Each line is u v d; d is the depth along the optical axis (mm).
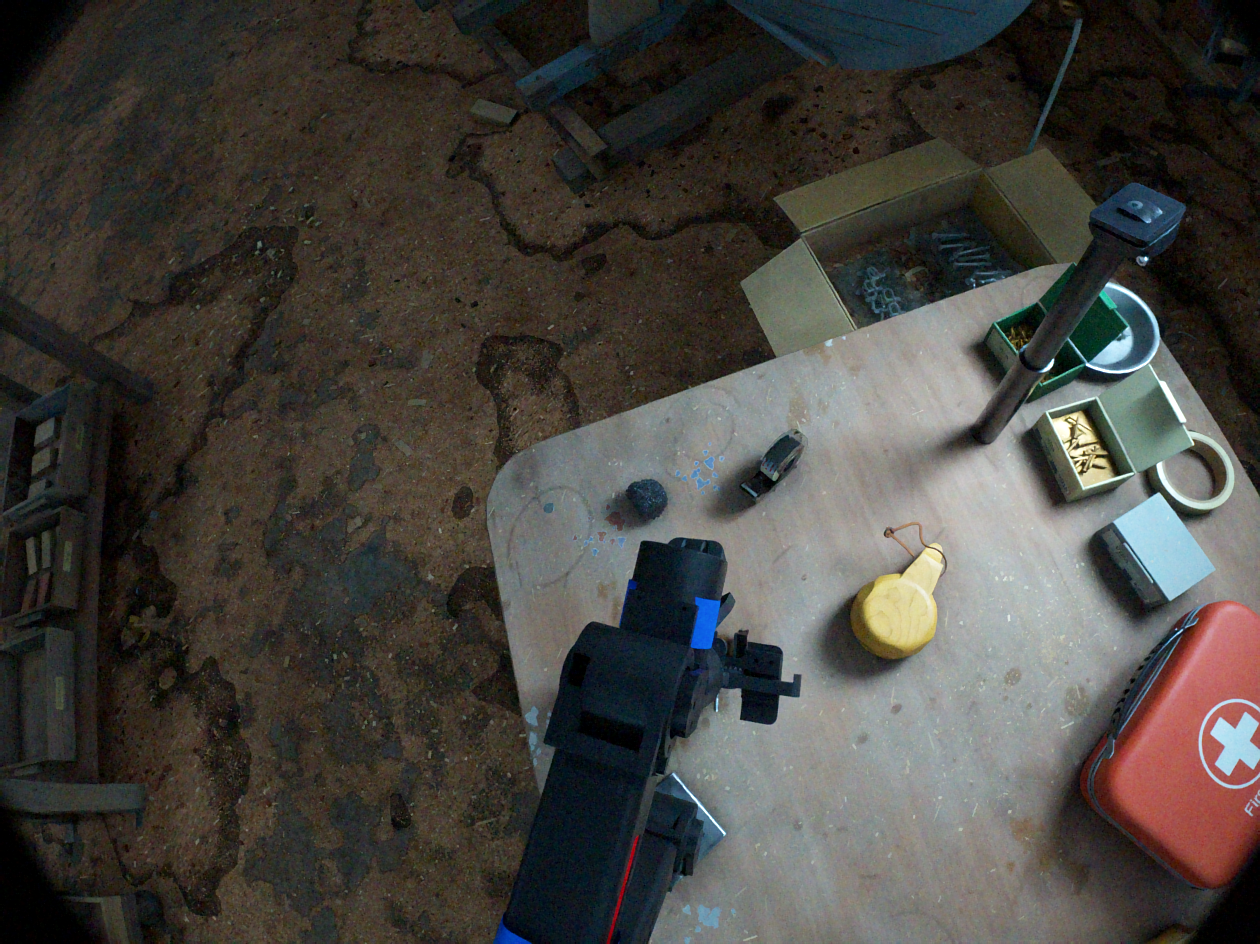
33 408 1860
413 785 1467
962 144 1853
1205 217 1602
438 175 2242
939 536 726
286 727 1580
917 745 650
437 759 1480
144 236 2519
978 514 727
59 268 2605
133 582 1845
